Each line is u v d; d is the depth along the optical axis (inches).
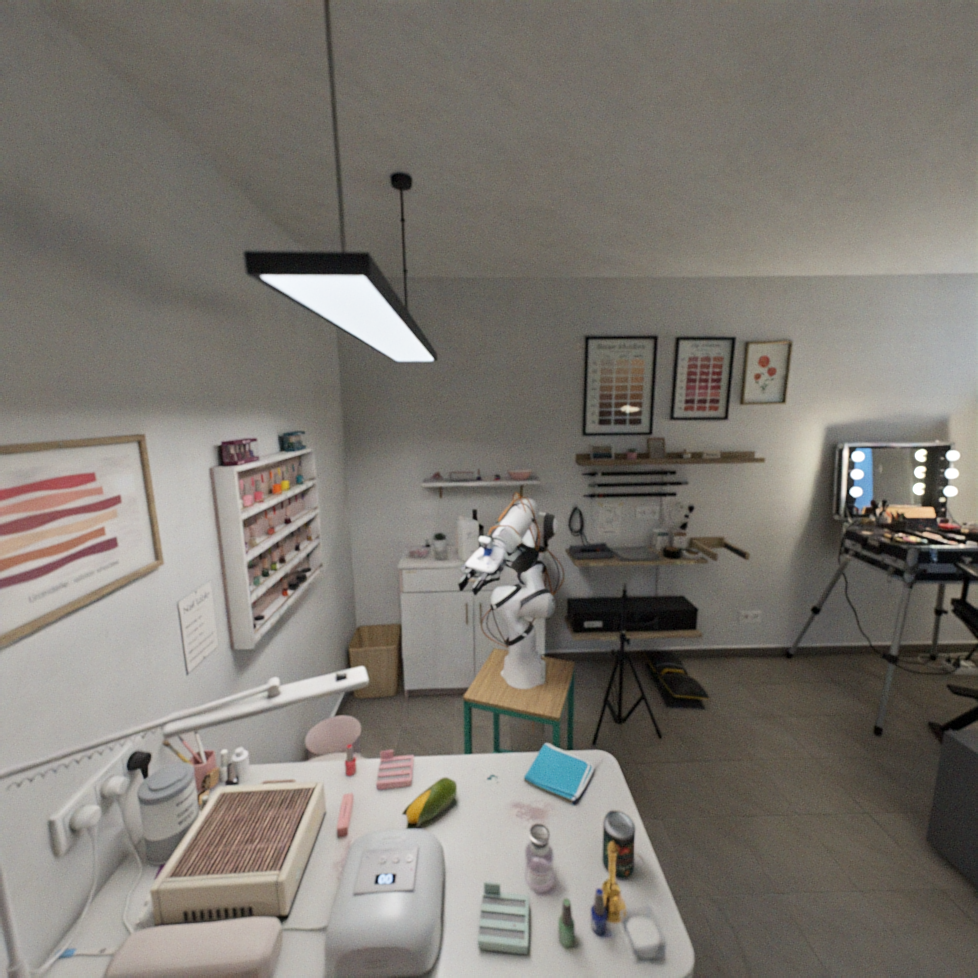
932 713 102.04
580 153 54.08
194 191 52.50
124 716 40.82
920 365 112.24
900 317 109.99
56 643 34.42
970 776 65.57
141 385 43.39
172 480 47.48
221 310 57.35
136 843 42.25
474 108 45.83
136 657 42.25
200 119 47.55
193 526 50.83
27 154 33.14
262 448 67.53
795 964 57.02
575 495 114.56
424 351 59.56
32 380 32.92
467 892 36.76
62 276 35.50
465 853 39.88
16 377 31.81
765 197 66.48
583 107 45.90
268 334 70.30
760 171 59.09
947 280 108.91
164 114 46.82
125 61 39.91
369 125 48.44
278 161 55.37
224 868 38.55
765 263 97.49
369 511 113.14
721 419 111.74
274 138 50.74
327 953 31.24
